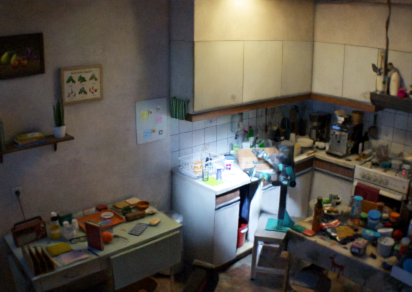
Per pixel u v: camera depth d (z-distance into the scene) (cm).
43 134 272.3
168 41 326.5
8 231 267.9
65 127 269.6
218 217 330.3
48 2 250.6
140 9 301.1
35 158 271.9
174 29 319.4
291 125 459.0
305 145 419.1
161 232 281.3
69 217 287.6
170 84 337.5
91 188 309.4
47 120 272.0
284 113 455.5
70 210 300.5
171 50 327.7
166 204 366.8
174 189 362.7
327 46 400.8
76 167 296.3
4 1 229.7
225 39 325.3
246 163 358.5
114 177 321.9
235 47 335.2
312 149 423.9
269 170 362.5
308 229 271.6
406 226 251.8
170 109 344.8
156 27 315.2
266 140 410.6
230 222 342.7
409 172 336.4
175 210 368.2
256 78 362.2
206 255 345.3
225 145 401.9
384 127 399.9
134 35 303.5
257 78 363.1
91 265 249.2
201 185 331.5
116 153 318.1
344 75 392.8
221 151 400.0
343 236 259.6
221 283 338.9
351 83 388.3
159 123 339.2
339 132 396.3
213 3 307.6
